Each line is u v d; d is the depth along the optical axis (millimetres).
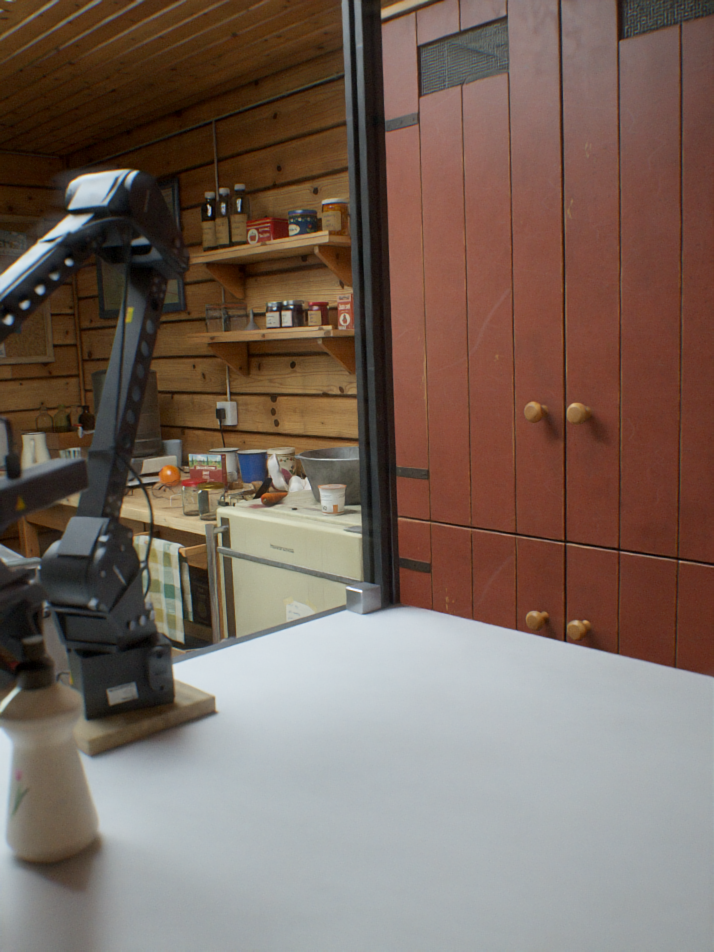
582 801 766
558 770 824
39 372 4035
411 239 1875
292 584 2180
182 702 973
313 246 2705
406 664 1115
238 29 2515
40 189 3964
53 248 842
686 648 1545
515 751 867
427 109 1798
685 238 1451
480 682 1046
